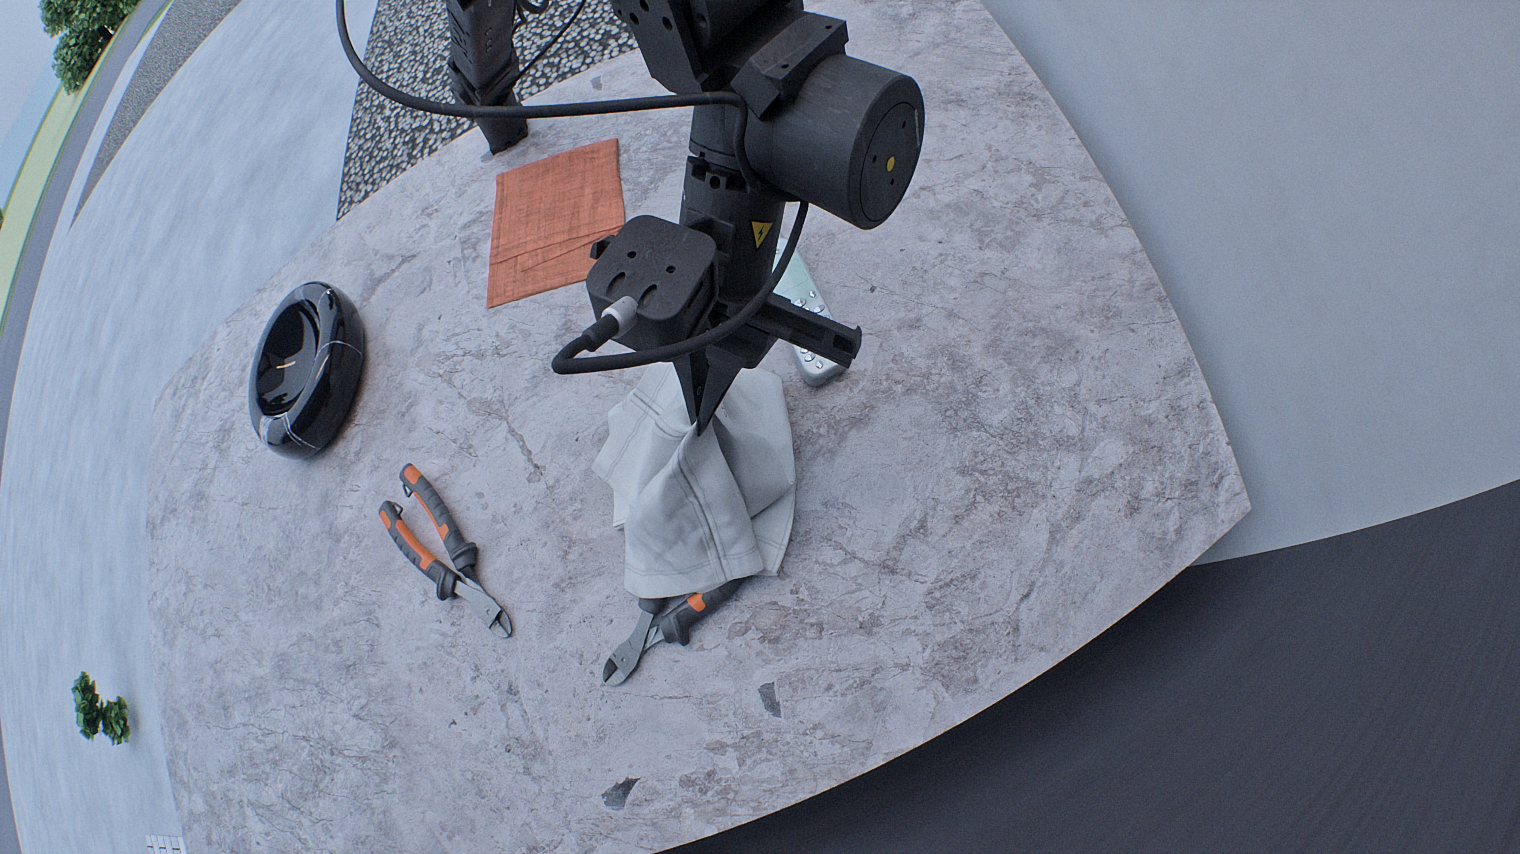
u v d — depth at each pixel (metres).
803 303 0.489
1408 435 0.259
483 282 0.536
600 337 0.184
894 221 0.536
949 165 0.553
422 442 0.495
